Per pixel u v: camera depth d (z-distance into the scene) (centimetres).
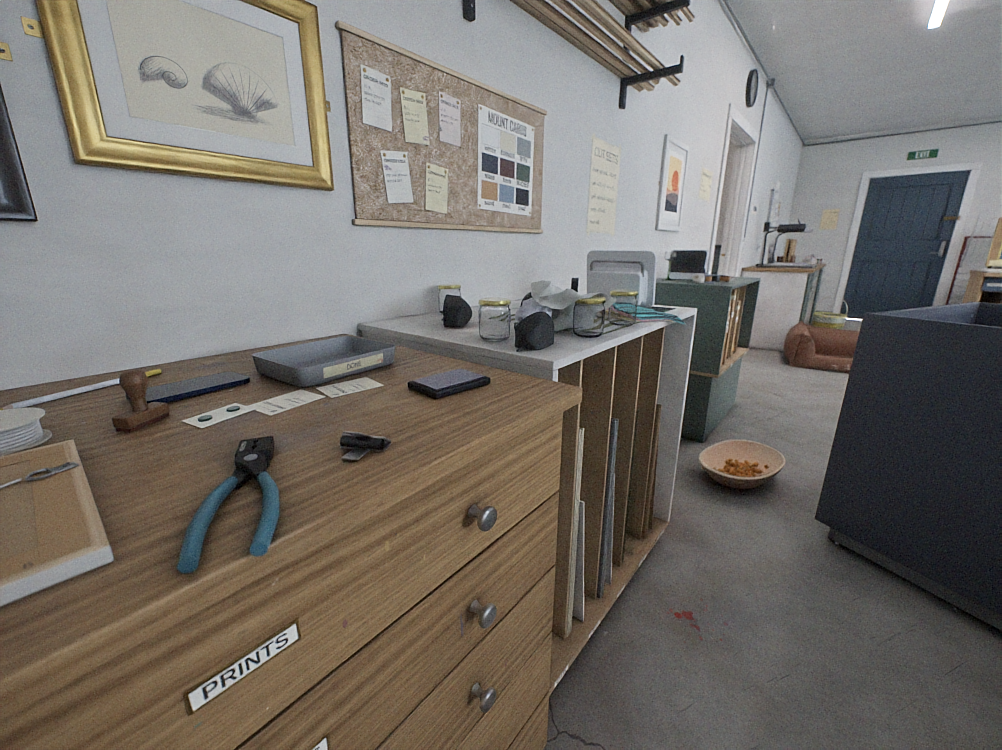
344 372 70.2
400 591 45.5
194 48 74.9
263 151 86.0
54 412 56.1
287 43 85.9
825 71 399.7
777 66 388.6
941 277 594.1
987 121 541.3
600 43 163.6
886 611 131.3
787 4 289.7
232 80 80.0
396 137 109.2
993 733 98.3
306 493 37.5
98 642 24.1
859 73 404.4
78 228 68.8
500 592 61.7
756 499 189.8
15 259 64.2
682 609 132.1
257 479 38.2
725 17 288.0
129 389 50.2
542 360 74.9
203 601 28.2
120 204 72.1
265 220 89.9
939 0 275.1
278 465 42.3
